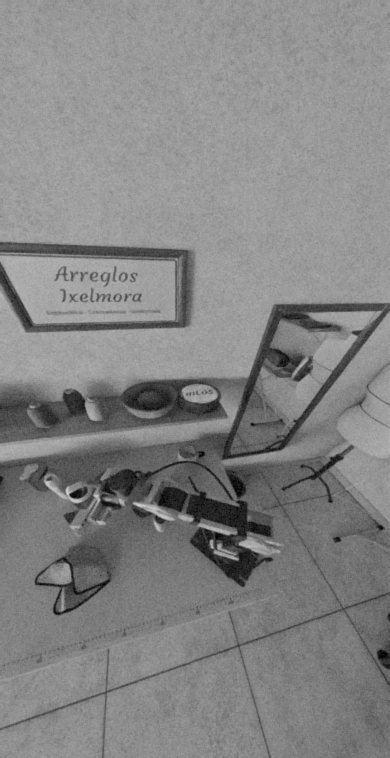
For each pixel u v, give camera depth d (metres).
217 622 1.012
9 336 0.556
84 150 0.357
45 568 0.662
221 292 0.584
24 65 0.293
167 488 0.497
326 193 0.468
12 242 0.411
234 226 0.479
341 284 0.641
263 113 0.367
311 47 0.329
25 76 0.299
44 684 0.853
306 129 0.391
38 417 0.589
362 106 0.384
